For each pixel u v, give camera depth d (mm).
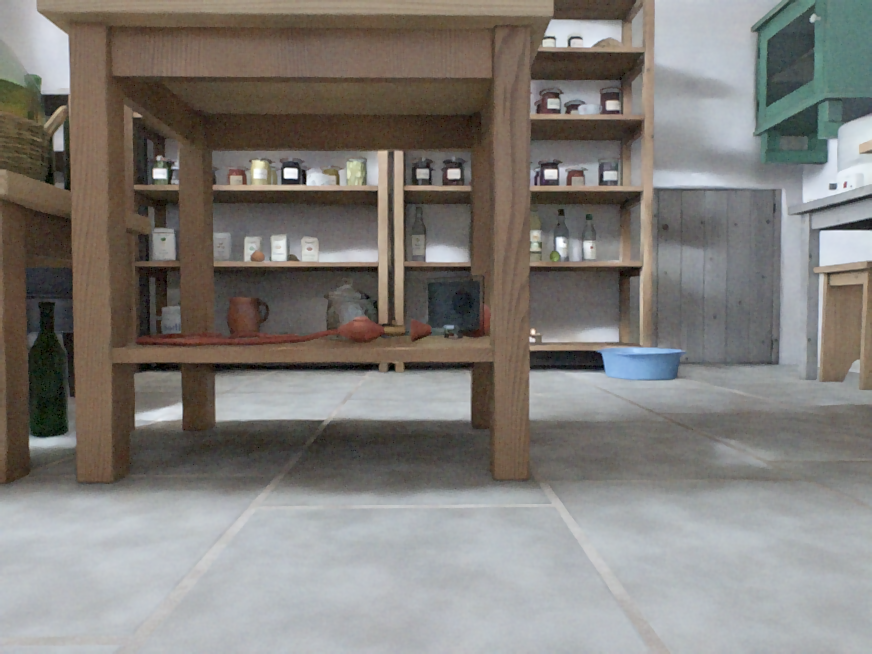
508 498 904
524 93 977
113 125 987
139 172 2934
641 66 2790
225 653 497
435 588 612
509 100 977
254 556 693
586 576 638
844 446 1245
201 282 1403
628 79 2962
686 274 3094
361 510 851
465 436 1349
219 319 3055
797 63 2721
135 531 771
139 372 2749
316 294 3061
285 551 707
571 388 2173
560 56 2760
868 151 1863
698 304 3100
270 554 698
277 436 1350
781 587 613
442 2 940
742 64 3065
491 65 989
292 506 872
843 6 2437
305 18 952
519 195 982
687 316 3101
